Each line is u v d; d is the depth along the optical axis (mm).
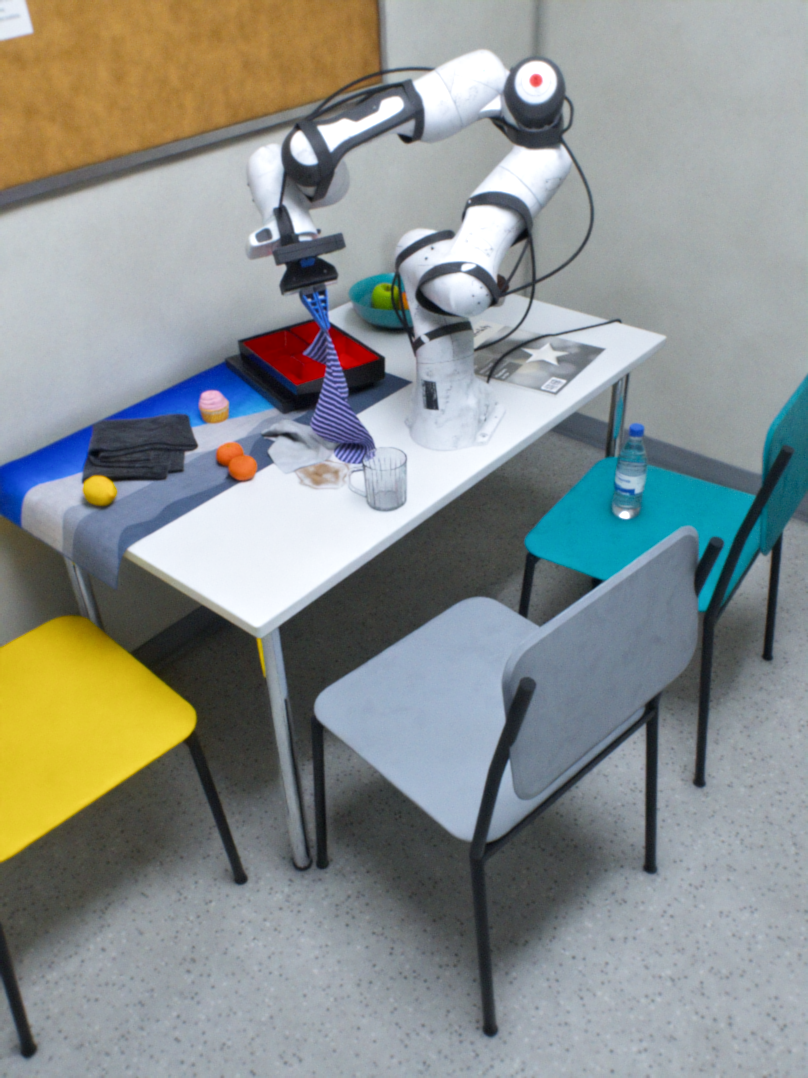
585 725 1399
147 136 1889
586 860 1979
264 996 1772
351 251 2469
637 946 1825
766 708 2297
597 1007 1734
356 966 1812
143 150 1888
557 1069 1650
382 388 2106
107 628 2297
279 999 1766
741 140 2500
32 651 1867
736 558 1789
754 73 2404
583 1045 1681
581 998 1748
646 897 1907
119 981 1804
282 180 1703
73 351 1953
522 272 3116
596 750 1625
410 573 2759
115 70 1789
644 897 1907
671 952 1813
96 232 1895
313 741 1746
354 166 2368
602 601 1335
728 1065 1646
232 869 1936
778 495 1769
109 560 1681
